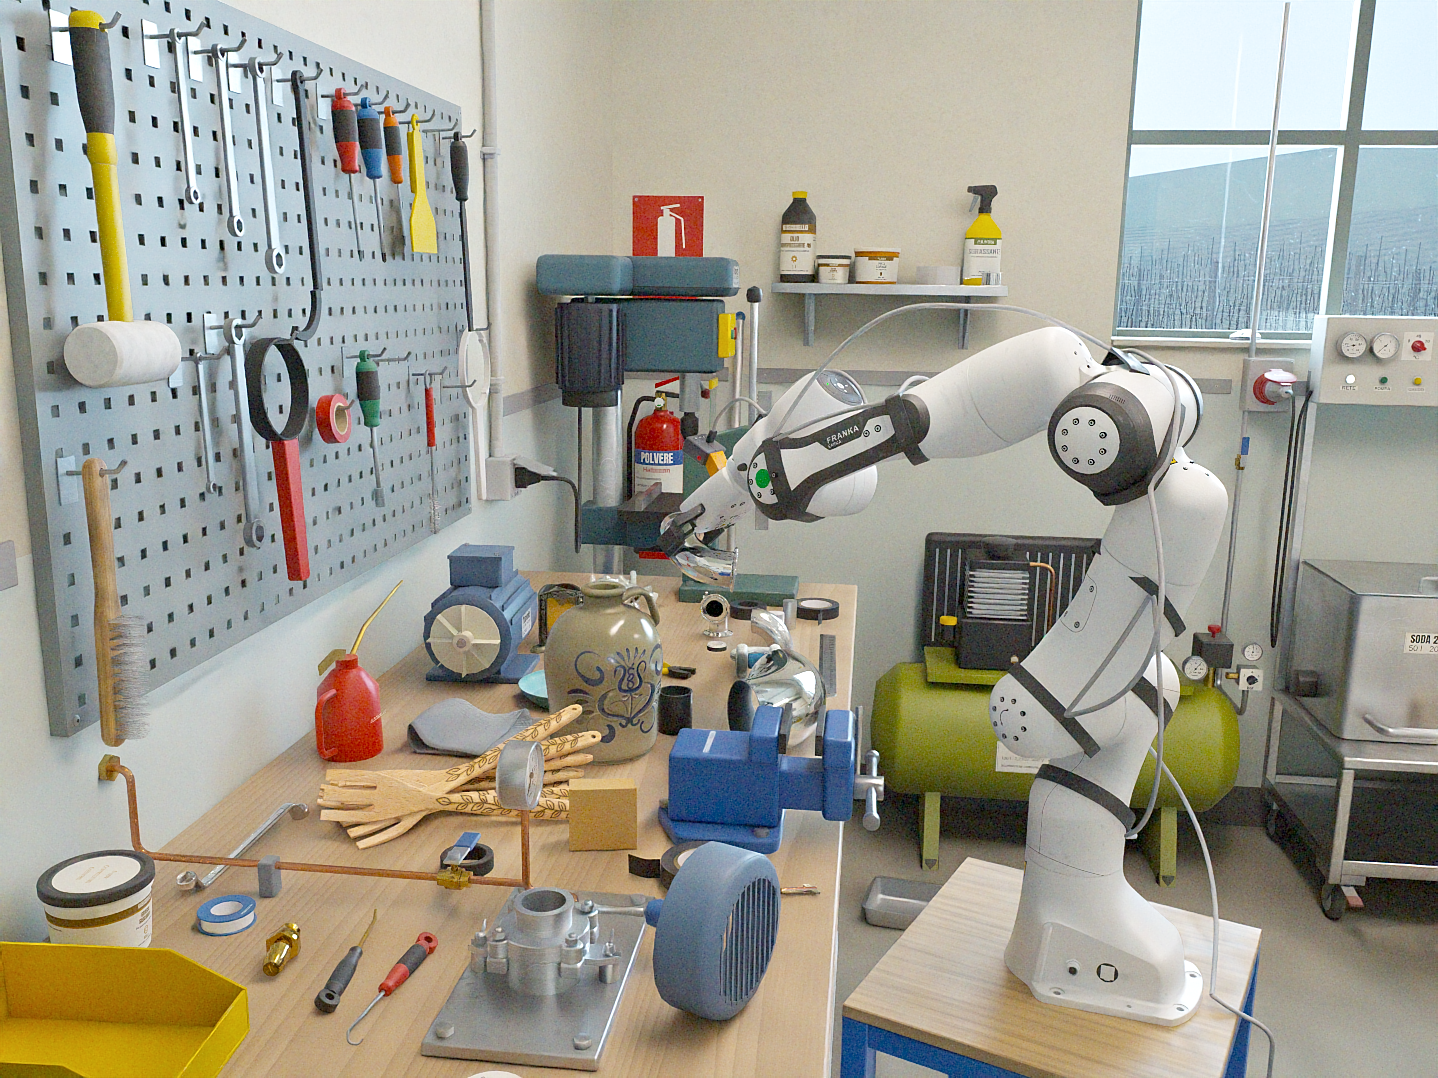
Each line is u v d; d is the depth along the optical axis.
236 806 1.409
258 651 1.503
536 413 2.711
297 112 1.450
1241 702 3.189
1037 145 3.236
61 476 1.092
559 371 2.594
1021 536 3.337
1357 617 2.922
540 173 2.666
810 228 3.254
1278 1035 2.537
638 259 2.659
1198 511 1.237
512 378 2.519
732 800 1.334
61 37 1.068
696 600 2.338
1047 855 1.412
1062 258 3.284
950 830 3.473
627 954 1.088
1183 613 1.305
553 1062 0.947
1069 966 1.395
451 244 2.074
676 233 3.392
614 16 3.301
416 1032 0.990
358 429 1.727
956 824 3.513
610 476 2.823
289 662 1.586
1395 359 3.083
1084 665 1.320
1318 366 3.133
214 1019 0.985
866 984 1.429
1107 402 1.205
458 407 2.142
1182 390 1.285
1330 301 3.359
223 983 0.978
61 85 1.074
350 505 1.754
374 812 1.335
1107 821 1.387
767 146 3.320
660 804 1.386
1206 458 3.342
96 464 1.089
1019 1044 1.320
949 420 1.363
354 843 1.321
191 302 1.292
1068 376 1.293
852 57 3.249
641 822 1.383
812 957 1.110
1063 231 3.271
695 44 3.290
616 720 1.528
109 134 1.079
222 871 1.240
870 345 3.391
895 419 1.372
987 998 1.405
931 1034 1.340
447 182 2.043
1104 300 3.293
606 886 1.235
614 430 2.806
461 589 1.830
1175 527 1.245
